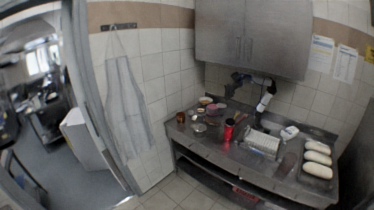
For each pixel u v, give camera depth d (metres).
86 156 1.383
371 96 0.469
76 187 1.191
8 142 1.253
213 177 1.367
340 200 0.403
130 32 0.808
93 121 0.917
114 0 0.637
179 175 1.624
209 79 1.611
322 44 0.719
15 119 1.661
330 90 0.778
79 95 0.787
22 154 1.236
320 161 0.648
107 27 0.672
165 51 1.090
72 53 0.671
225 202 1.246
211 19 0.960
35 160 1.290
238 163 0.828
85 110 0.847
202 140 1.054
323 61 0.759
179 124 1.251
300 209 0.648
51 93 1.863
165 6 0.938
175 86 1.302
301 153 0.792
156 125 1.246
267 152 0.875
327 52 0.710
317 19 0.671
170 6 0.972
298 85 0.978
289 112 1.104
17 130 1.622
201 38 1.085
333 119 0.802
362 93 0.544
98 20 0.616
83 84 0.724
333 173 0.535
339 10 0.494
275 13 0.654
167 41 1.073
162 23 0.977
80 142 1.286
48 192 0.916
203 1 0.935
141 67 0.964
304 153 0.801
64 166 1.438
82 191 1.169
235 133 1.115
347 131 0.702
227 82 1.465
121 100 0.858
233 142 1.010
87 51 0.624
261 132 1.019
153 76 1.073
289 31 0.644
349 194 0.341
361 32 0.412
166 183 1.504
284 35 0.675
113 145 0.918
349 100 0.656
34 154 1.395
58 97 1.763
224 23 0.908
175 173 1.648
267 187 0.727
